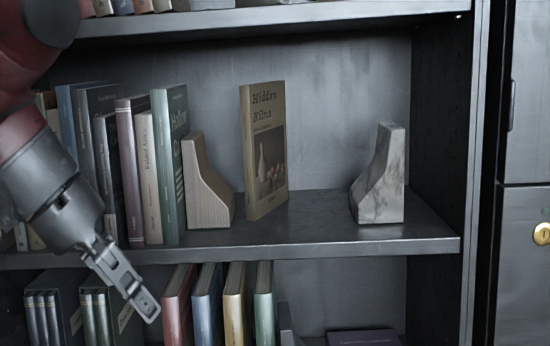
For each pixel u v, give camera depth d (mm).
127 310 788
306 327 945
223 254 641
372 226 676
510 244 587
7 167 430
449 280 670
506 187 574
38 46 376
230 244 644
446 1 559
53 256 655
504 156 568
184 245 651
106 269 453
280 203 804
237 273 741
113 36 595
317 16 570
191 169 688
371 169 723
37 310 710
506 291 600
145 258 648
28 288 720
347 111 852
